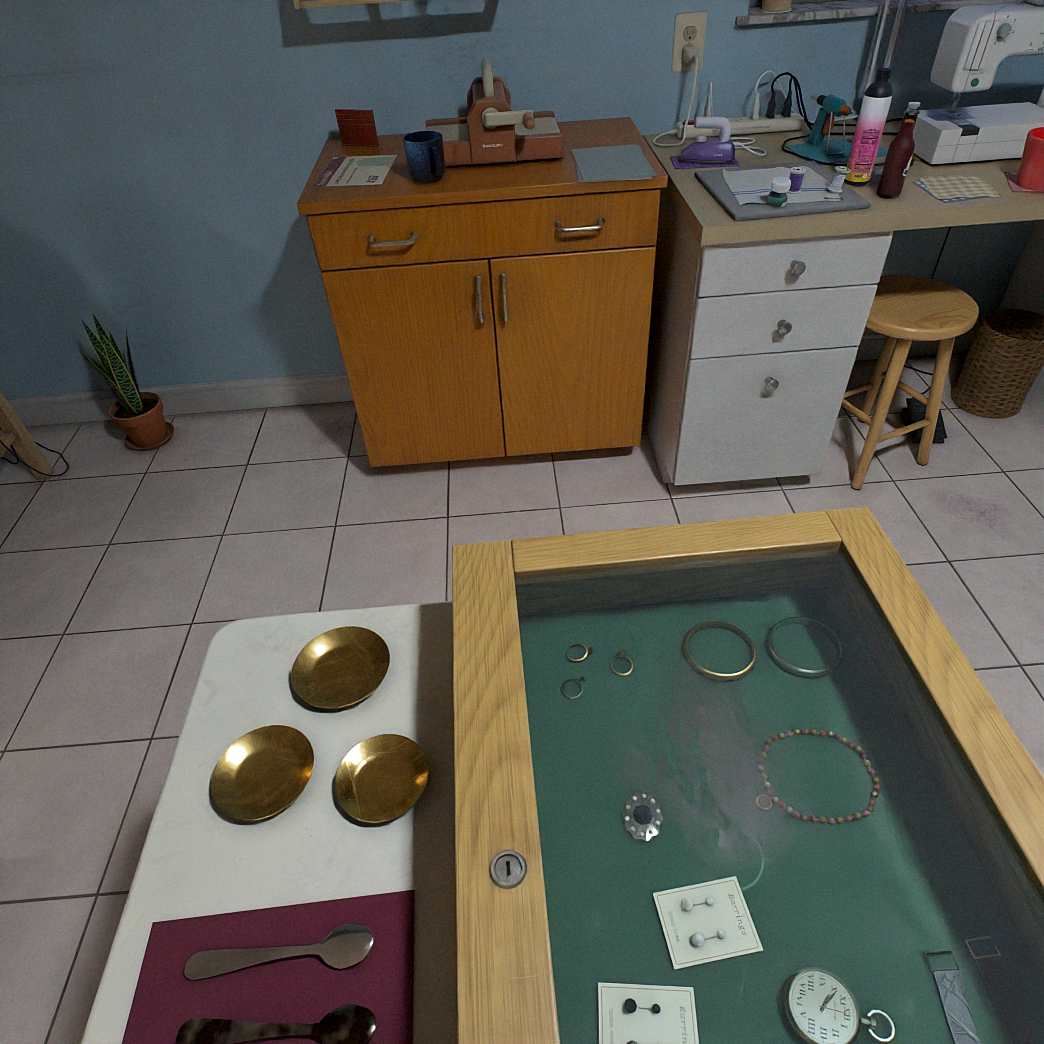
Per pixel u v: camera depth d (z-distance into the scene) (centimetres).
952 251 218.8
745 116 188.9
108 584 183.5
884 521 185.8
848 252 147.6
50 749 149.5
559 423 195.2
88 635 171.5
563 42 174.9
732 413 174.0
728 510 191.9
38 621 175.5
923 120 159.2
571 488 201.7
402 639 72.7
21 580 186.2
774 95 177.9
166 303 214.0
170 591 180.6
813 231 142.6
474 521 193.8
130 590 181.6
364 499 202.8
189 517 201.0
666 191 170.8
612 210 156.6
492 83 153.7
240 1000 50.1
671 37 175.6
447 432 194.9
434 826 58.5
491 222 156.7
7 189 189.5
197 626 171.8
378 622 74.5
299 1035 48.4
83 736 151.3
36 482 216.3
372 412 188.8
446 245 159.6
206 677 70.5
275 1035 47.7
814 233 142.9
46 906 126.6
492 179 155.2
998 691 148.1
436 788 60.9
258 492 207.4
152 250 203.0
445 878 55.5
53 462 223.3
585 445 201.1
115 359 204.2
